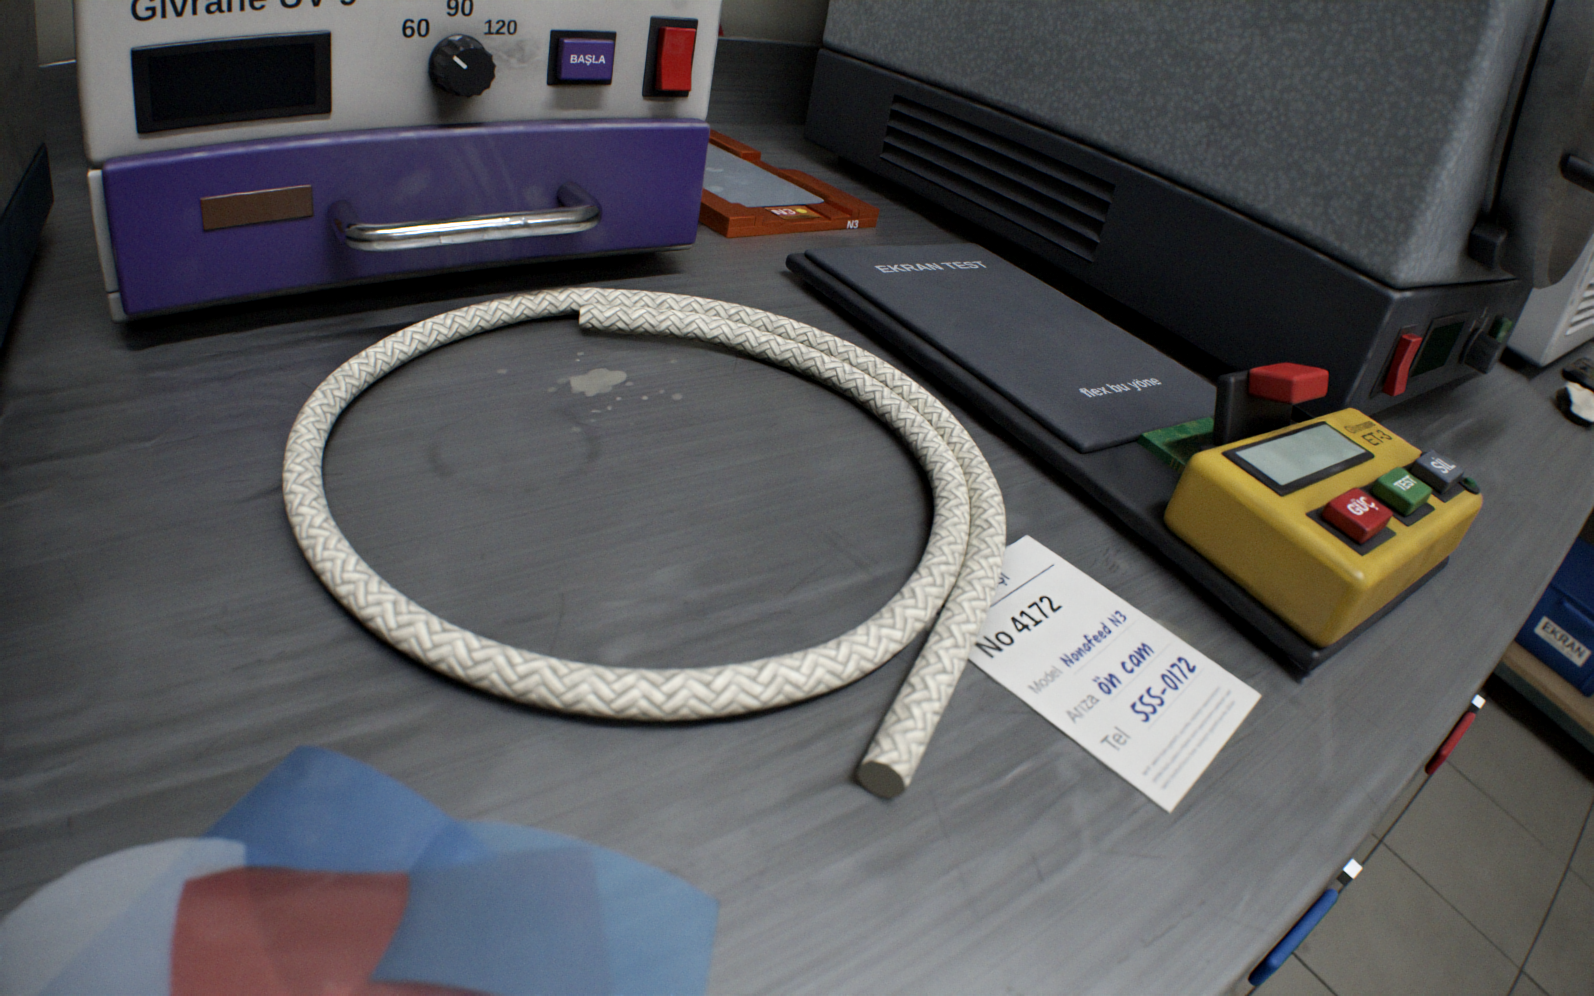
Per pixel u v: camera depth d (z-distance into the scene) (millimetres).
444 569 218
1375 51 300
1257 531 238
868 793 184
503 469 257
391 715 178
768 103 700
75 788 143
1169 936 163
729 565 239
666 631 215
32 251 299
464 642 183
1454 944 1080
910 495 282
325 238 294
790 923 156
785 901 160
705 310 353
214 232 268
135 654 174
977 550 243
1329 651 232
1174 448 307
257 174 267
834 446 299
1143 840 183
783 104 708
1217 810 192
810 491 274
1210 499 250
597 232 358
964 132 501
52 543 195
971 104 491
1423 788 1356
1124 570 267
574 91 331
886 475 289
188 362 277
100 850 135
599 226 357
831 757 191
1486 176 322
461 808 163
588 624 212
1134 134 409
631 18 326
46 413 239
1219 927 165
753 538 250
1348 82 314
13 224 267
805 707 202
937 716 194
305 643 189
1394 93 299
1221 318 395
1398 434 409
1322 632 225
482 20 294
